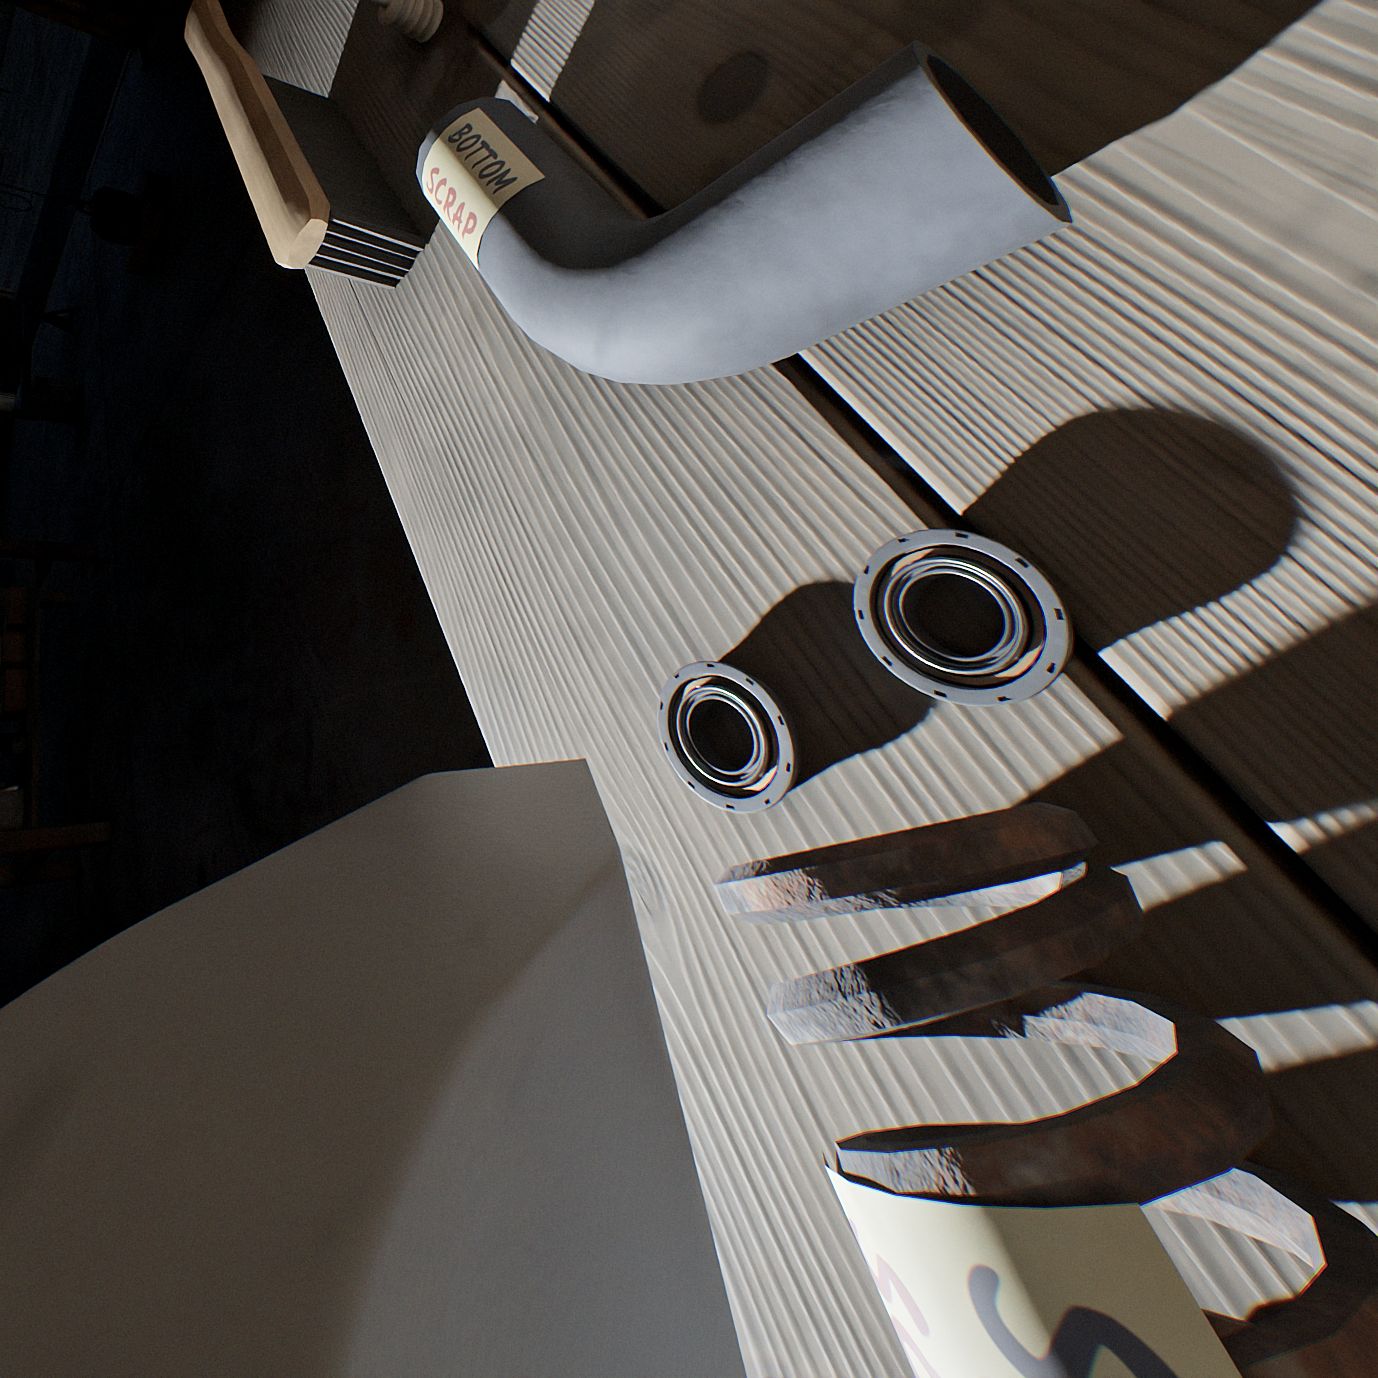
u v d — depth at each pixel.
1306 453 0.121
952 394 0.163
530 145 0.244
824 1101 0.161
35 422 6.151
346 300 0.397
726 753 0.191
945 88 0.159
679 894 0.195
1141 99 0.145
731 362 0.180
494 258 0.235
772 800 0.174
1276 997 0.115
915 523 0.165
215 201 3.189
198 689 2.504
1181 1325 0.085
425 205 0.348
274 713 2.048
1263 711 0.120
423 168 0.279
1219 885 0.121
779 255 0.159
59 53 9.073
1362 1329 0.084
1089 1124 0.096
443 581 0.294
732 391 0.206
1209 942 0.121
